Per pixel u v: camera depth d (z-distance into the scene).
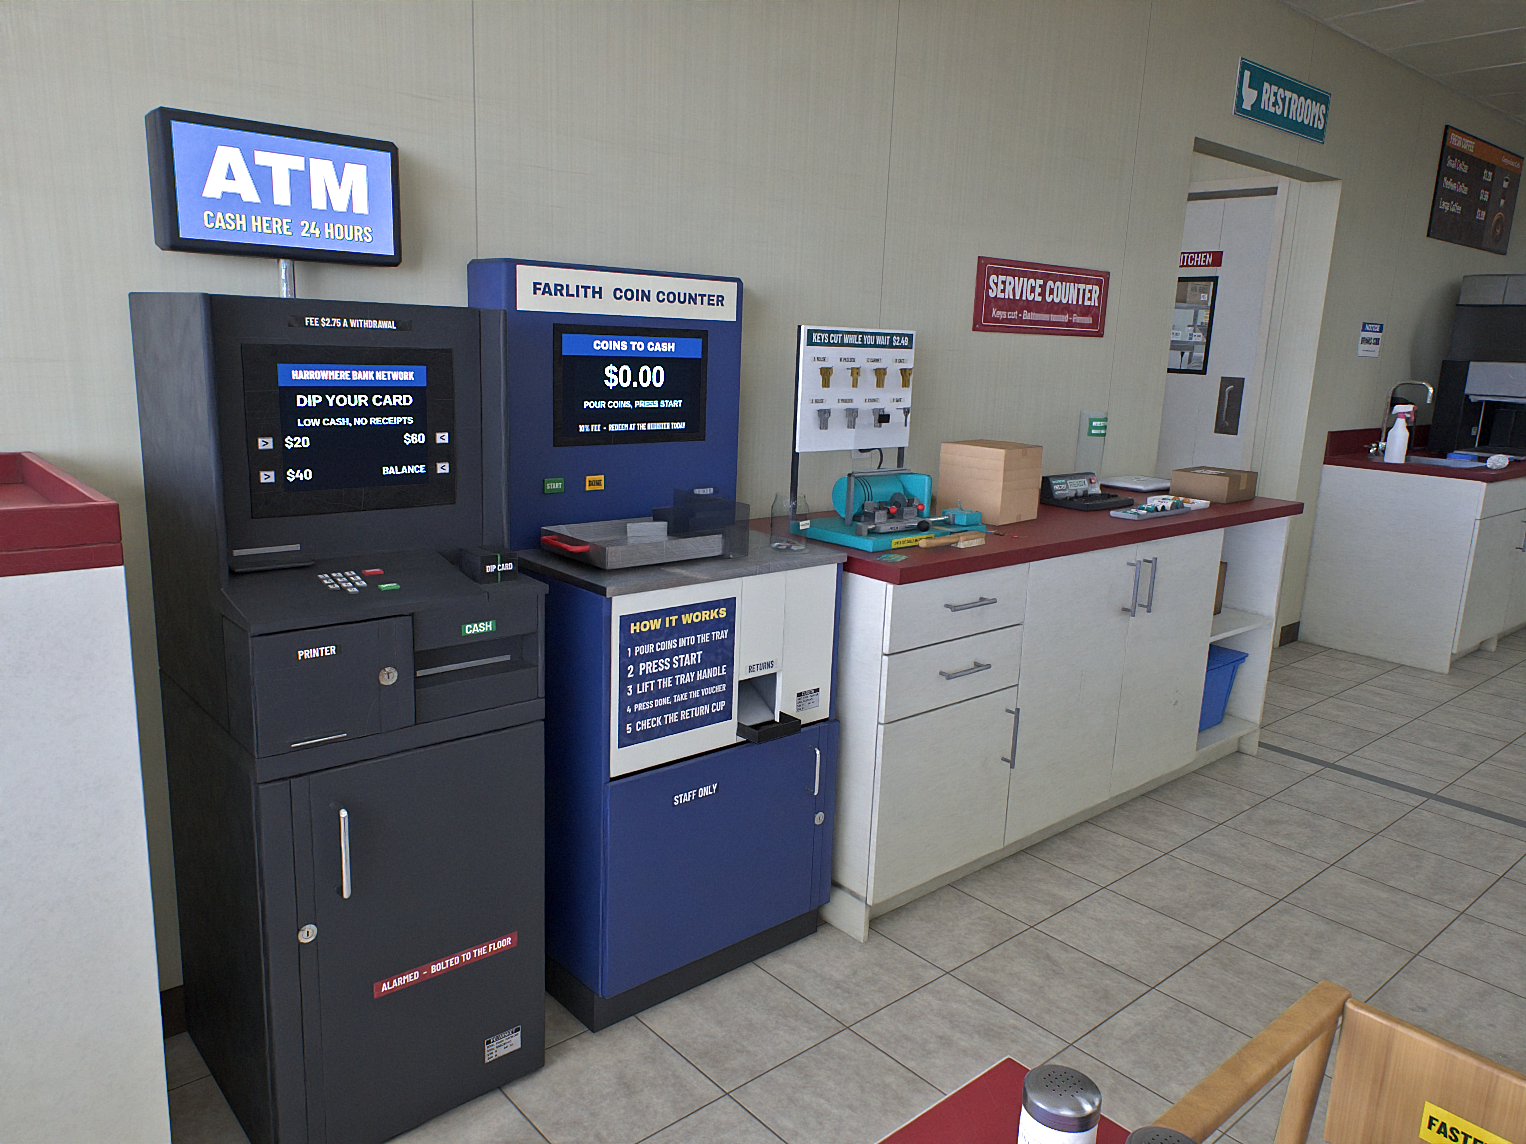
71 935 1.412
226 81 1.896
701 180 2.583
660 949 2.209
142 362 1.833
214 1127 1.901
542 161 2.309
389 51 2.065
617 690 2.042
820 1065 2.120
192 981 2.063
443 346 1.873
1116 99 3.610
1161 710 3.284
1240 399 5.358
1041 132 3.385
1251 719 3.840
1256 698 3.818
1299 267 4.987
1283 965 2.537
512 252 2.301
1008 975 2.448
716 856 2.266
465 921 1.889
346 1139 1.815
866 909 2.537
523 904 1.963
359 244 1.993
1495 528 4.955
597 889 2.112
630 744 2.085
